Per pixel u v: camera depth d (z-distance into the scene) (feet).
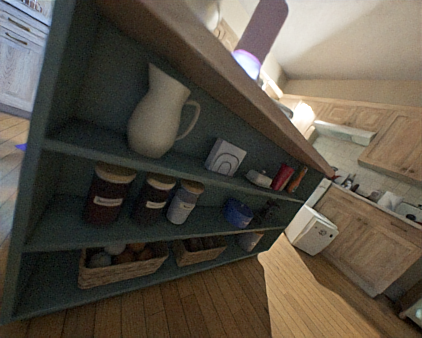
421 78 6.165
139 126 1.082
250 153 2.562
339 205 5.918
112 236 1.288
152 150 1.183
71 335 1.387
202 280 2.581
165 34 0.810
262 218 3.388
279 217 3.865
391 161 5.699
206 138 1.959
